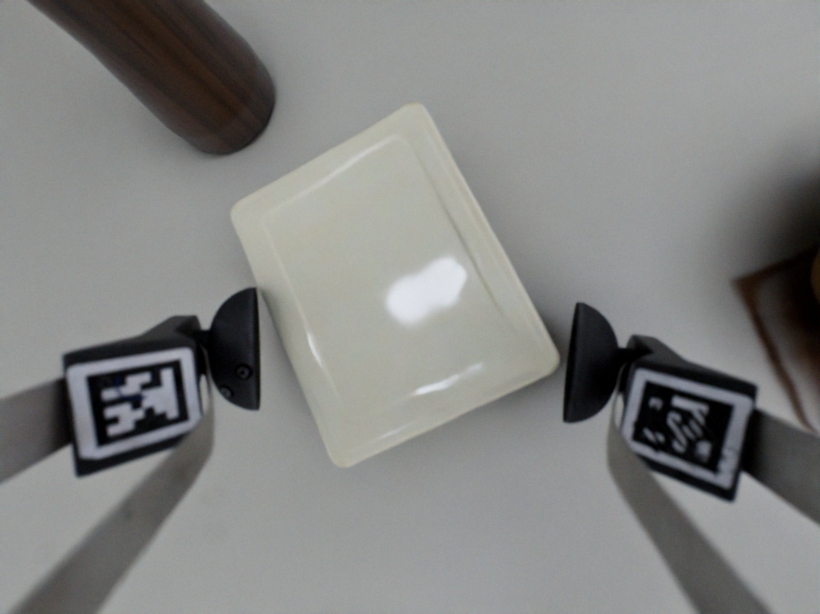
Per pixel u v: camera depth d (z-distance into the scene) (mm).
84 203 165
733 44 124
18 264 169
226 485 141
